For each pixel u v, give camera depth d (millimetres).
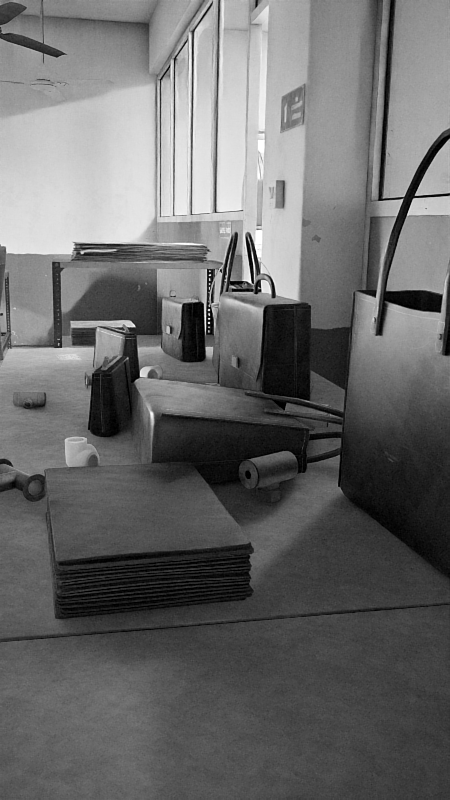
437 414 872
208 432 1135
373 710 633
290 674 682
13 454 1315
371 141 2343
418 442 912
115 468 1046
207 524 855
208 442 1139
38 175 7396
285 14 2488
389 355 980
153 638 737
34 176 7391
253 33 3797
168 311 2323
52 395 1775
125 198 7603
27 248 7521
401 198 2201
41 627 753
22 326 7671
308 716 623
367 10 2277
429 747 589
